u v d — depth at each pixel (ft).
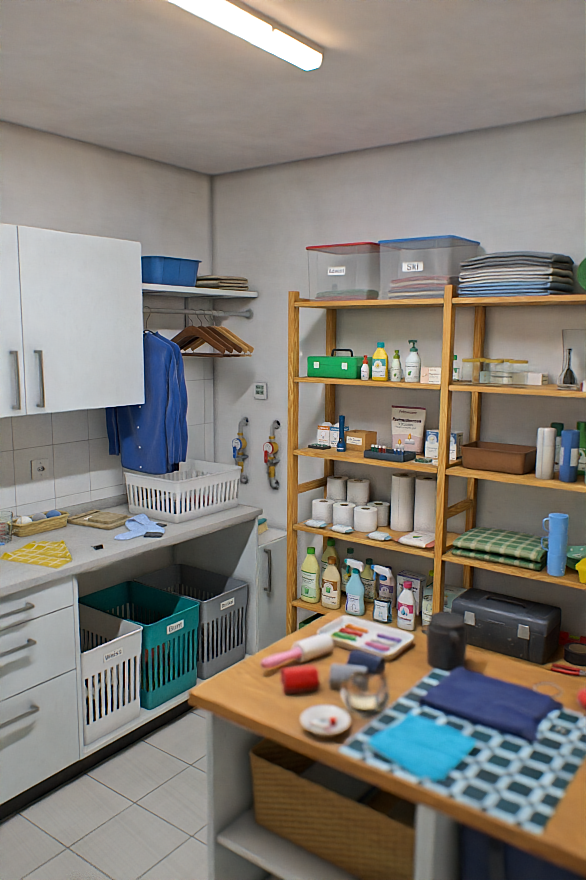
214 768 5.840
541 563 9.040
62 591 8.677
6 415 8.759
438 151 10.227
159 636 10.181
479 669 6.071
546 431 8.747
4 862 7.839
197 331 11.444
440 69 7.596
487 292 8.914
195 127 9.800
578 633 9.817
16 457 10.207
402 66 7.518
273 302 12.303
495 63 7.418
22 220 9.936
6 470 10.099
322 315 11.732
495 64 7.446
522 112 9.046
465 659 6.256
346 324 11.476
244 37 6.389
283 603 12.440
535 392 8.627
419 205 10.495
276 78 7.896
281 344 12.303
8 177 9.711
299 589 12.685
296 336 10.738
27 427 10.303
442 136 10.166
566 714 5.346
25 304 8.825
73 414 10.919
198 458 13.231
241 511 11.398
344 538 10.551
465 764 4.716
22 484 10.325
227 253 12.794
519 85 8.068
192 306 12.738
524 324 9.776
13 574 8.370
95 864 7.818
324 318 11.715
